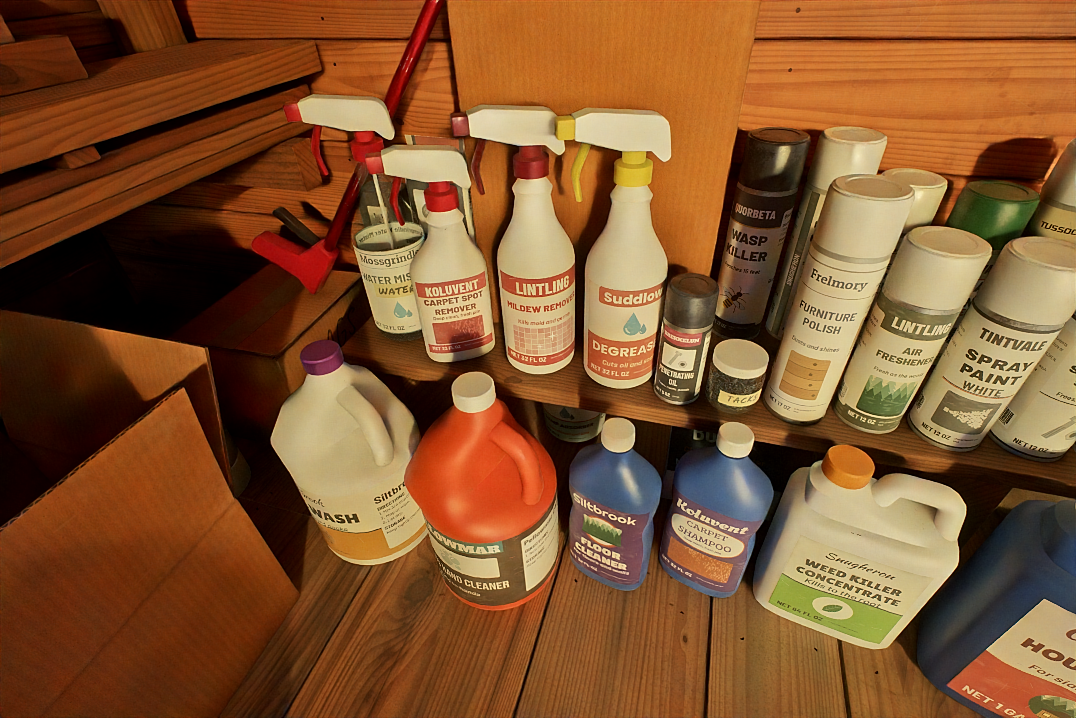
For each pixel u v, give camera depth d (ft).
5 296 3.280
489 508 1.762
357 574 2.214
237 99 2.238
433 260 1.916
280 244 2.597
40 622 1.178
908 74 1.864
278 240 2.613
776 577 1.887
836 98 1.969
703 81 1.587
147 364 1.638
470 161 1.966
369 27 2.309
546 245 1.797
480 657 1.937
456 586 2.001
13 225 1.482
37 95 1.553
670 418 1.946
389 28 2.287
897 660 1.875
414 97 2.443
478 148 1.637
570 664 1.907
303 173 2.410
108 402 1.752
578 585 2.140
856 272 1.473
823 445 1.814
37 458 2.035
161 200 3.337
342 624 2.052
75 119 1.512
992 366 1.528
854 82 1.923
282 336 2.467
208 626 1.704
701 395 1.988
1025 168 1.930
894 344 1.601
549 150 1.853
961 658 1.661
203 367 1.567
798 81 1.971
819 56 1.907
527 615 2.052
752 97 2.046
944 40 1.796
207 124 2.004
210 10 2.475
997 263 1.460
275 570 1.969
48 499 1.113
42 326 1.726
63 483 1.136
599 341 1.914
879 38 1.835
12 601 1.102
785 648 1.920
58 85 1.670
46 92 1.584
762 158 1.793
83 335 1.680
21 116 1.394
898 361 1.621
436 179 1.775
